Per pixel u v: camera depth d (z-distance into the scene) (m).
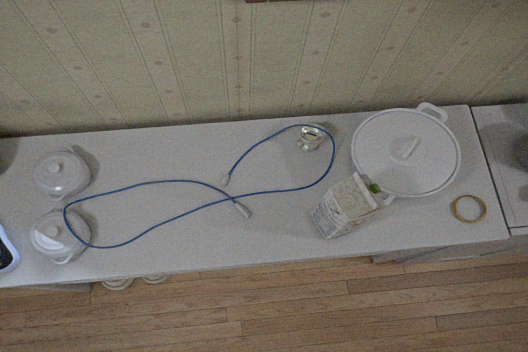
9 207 0.934
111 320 1.613
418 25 0.755
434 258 1.444
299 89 0.937
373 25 0.742
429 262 1.626
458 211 0.972
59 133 1.028
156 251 0.917
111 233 0.925
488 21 0.764
